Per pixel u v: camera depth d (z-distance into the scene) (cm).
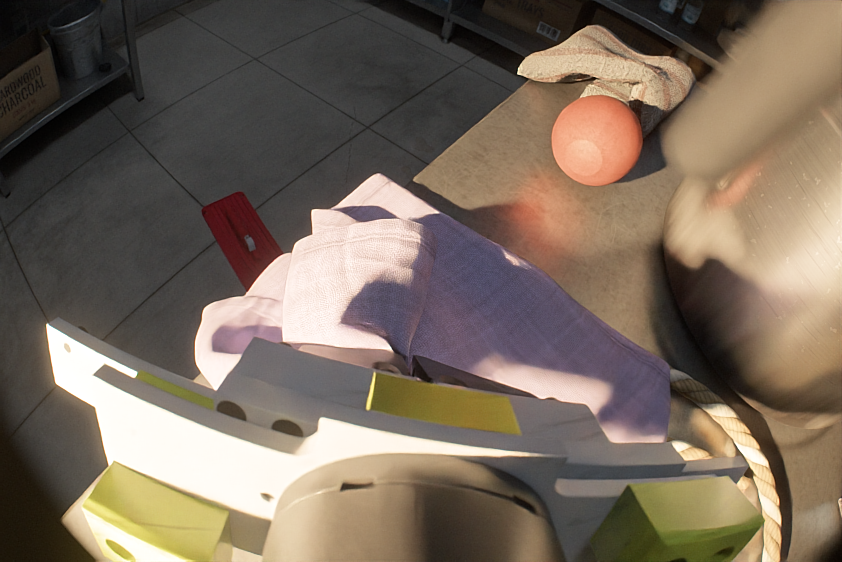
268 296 21.1
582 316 23.4
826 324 17.4
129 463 6.9
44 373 72.4
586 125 28.2
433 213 26.2
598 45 40.3
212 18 186.0
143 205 114.9
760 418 22.3
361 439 7.2
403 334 16.8
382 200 26.5
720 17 165.3
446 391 9.2
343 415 7.3
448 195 28.7
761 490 18.2
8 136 94.2
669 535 6.3
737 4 177.7
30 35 100.6
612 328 24.3
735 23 179.1
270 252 116.6
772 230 19.9
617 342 23.1
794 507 17.9
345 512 5.8
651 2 173.8
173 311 98.2
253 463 7.1
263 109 153.1
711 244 24.2
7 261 85.1
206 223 117.8
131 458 6.8
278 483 7.2
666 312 26.5
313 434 8.2
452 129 168.5
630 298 26.6
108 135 127.1
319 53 182.5
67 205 105.3
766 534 16.3
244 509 7.2
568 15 183.8
